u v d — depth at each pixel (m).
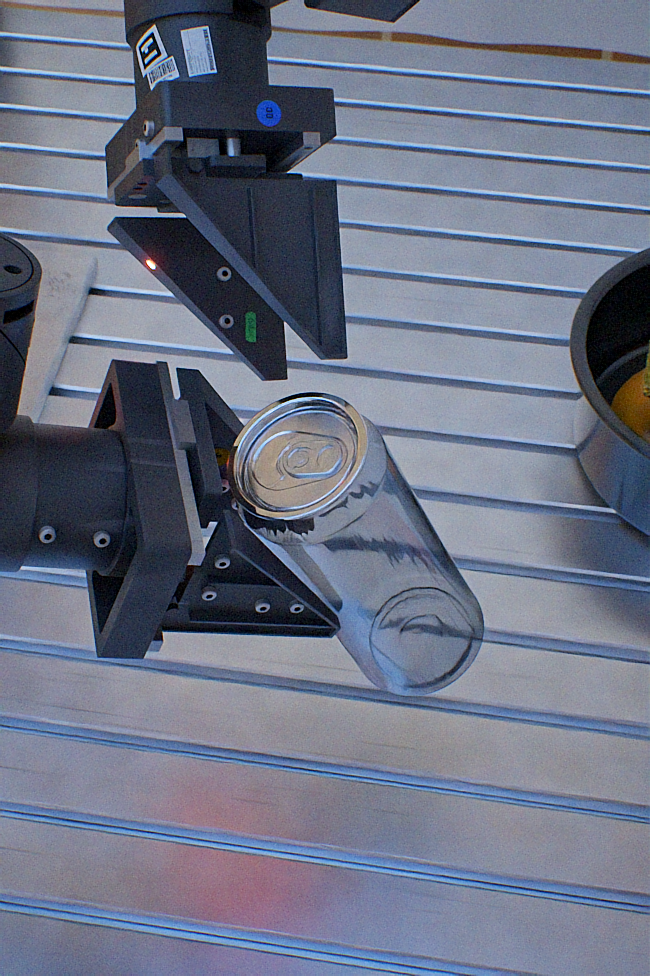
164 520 0.540
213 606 0.596
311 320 0.584
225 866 0.734
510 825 0.748
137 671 0.810
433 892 0.724
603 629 0.828
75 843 0.742
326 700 0.797
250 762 0.786
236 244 0.575
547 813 0.752
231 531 0.548
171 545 0.533
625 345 0.965
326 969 0.699
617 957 0.702
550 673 0.808
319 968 0.699
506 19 1.199
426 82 1.180
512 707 0.796
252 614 0.606
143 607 0.555
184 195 0.556
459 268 1.031
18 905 0.733
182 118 0.555
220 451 0.614
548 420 0.934
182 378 0.595
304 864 0.734
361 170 1.104
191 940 0.709
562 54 1.590
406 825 0.748
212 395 0.603
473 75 1.186
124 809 0.755
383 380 0.958
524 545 0.868
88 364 0.969
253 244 0.574
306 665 0.812
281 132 0.571
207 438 0.570
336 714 0.792
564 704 0.795
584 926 0.712
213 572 0.578
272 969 0.699
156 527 0.536
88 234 1.056
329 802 0.757
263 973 0.698
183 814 0.753
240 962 0.701
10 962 0.701
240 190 0.576
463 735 0.783
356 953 0.711
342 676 0.808
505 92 1.170
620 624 0.830
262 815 0.752
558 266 1.032
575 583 0.850
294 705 0.795
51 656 0.831
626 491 0.857
